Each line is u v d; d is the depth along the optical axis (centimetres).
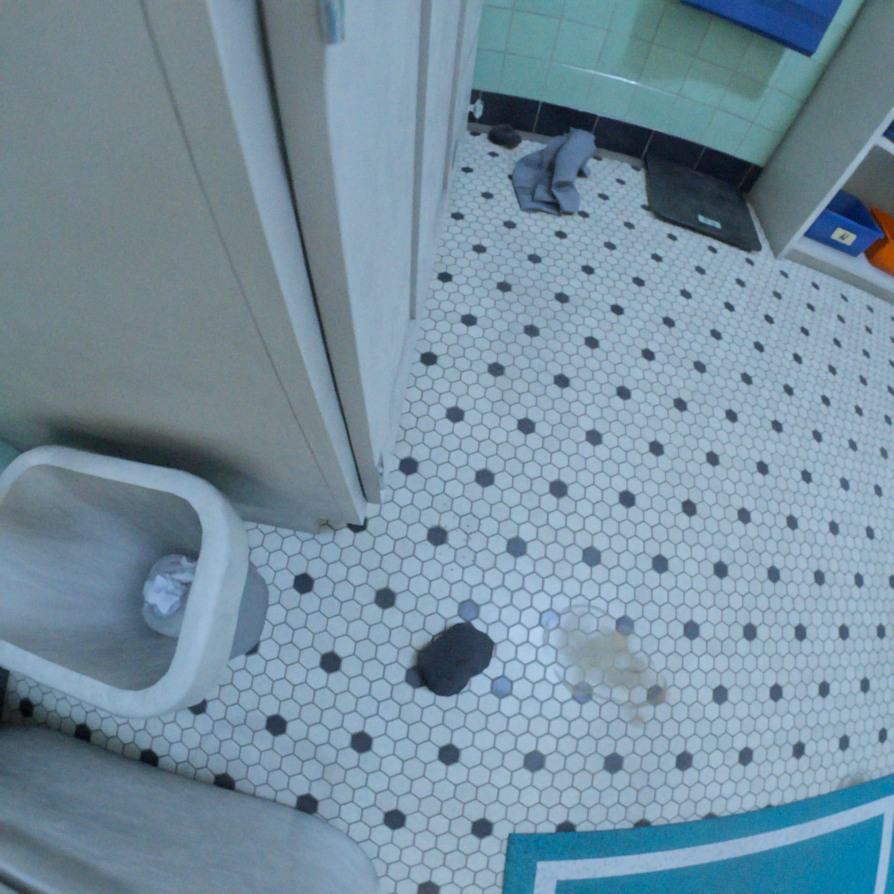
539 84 92.4
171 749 46.5
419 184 36.3
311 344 21.9
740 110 85.5
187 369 23.4
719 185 102.0
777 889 41.4
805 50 60.5
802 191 82.8
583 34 78.7
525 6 74.9
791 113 81.3
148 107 9.6
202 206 13.1
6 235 13.9
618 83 88.1
